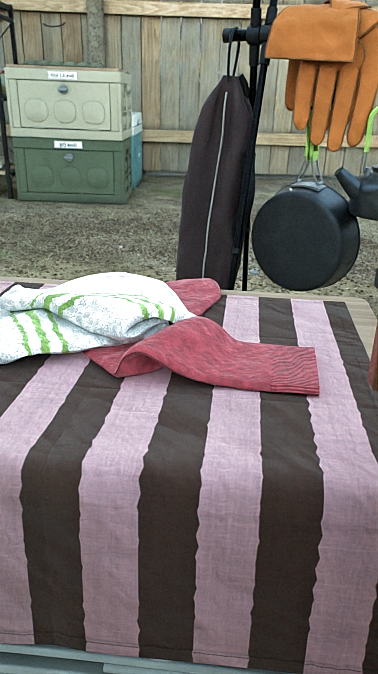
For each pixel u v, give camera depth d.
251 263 1.924
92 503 0.339
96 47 3.537
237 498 0.330
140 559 0.349
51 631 0.386
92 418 0.393
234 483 0.332
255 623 0.360
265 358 0.475
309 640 0.361
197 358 0.455
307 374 0.450
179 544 0.342
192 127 3.815
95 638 0.380
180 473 0.336
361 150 3.855
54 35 3.617
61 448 0.354
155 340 0.449
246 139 0.914
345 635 0.356
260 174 4.110
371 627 0.351
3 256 1.913
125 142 2.839
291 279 0.965
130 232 2.303
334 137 0.841
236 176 0.935
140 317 0.474
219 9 3.513
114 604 0.366
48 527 0.349
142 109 3.777
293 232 0.930
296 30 0.805
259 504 0.329
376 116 3.770
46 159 2.799
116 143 2.766
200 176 0.960
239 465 0.341
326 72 0.821
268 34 0.855
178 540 0.341
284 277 0.972
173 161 3.903
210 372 0.445
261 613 0.356
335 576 0.339
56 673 0.406
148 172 4.039
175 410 0.407
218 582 0.350
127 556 0.349
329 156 3.874
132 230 2.329
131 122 3.058
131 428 0.383
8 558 0.361
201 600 0.357
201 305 0.591
